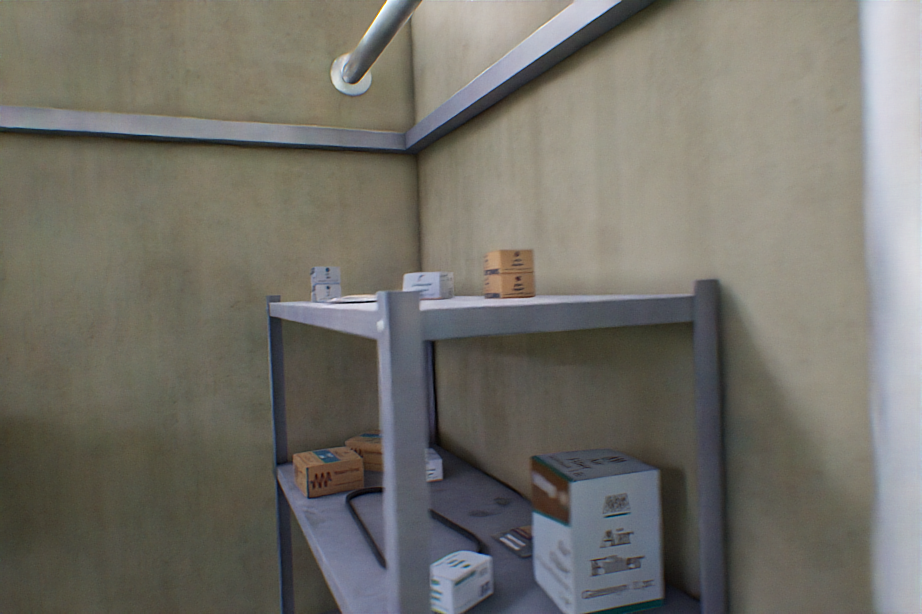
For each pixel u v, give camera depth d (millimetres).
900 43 399
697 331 797
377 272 1831
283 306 1363
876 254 423
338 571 993
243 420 1683
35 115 1445
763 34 743
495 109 1387
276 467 1614
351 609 873
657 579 847
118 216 1560
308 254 1750
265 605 1709
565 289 1160
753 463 784
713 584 811
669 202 900
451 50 1596
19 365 1478
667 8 887
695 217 855
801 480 723
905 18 396
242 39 1676
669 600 865
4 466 1467
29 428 1487
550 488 870
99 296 1544
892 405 413
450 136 1627
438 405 1793
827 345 686
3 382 1466
